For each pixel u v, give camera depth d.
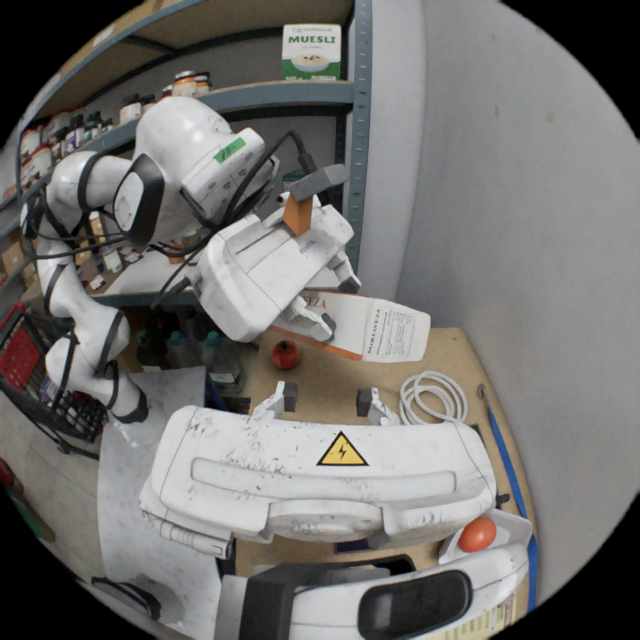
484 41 0.243
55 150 0.337
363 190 0.579
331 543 0.311
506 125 0.375
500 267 0.540
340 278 0.283
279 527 0.096
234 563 0.546
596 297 0.239
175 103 0.157
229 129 0.195
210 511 0.085
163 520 0.080
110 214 0.306
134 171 0.174
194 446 0.117
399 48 0.577
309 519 0.087
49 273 0.288
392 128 0.861
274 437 0.132
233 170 0.150
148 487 0.095
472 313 0.686
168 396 0.683
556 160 0.265
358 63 0.358
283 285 0.193
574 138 0.186
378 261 1.303
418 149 0.918
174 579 0.256
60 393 0.485
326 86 0.406
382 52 0.603
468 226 0.673
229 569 0.520
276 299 0.183
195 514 0.082
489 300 0.598
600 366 0.222
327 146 0.923
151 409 0.564
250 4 0.259
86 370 0.354
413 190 1.052
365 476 0.112
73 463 0.850
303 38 0.322
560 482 0.243
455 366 0.621
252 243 0.192
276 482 0.108
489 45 0.239
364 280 1.378
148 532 0.344
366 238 1.218
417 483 0.109
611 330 0.202
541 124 0.259
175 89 0.380
